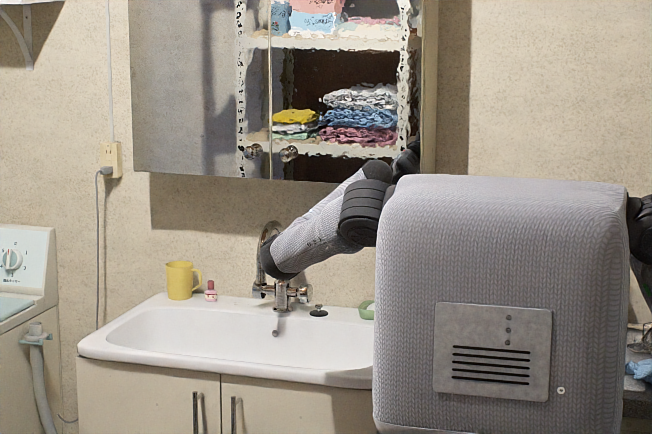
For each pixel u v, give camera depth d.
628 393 2.522
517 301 2.003
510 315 2.007
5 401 3.228
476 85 2.968
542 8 2.882
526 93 2.934
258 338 3.134
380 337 2.086
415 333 2.055
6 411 3.236
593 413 2.002
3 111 3.390
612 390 2.005
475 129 2.990
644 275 2.135
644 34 2.823
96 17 3.244
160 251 3.328
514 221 1.995
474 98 2.976
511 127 2.962
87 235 3.388
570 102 2.906
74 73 3.298
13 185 3.429
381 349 2.087
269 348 3.126
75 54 3.285
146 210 3.315
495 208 2.009
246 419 2.789
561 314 1.988
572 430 2.011
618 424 2.043
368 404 2.687
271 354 3.124
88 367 2.891
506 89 2.947
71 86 3.309
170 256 3.321
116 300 3.402
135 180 3.307
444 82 2.990
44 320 3.389
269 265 2.467
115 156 3.280
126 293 3.387
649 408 2.482
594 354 1.988
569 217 1.976
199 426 2.830
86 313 3.440
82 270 3.416
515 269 1.997
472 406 2.047
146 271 3.354
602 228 1.966
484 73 2.956
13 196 3.436
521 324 2.005
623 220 1.998
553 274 1.983
